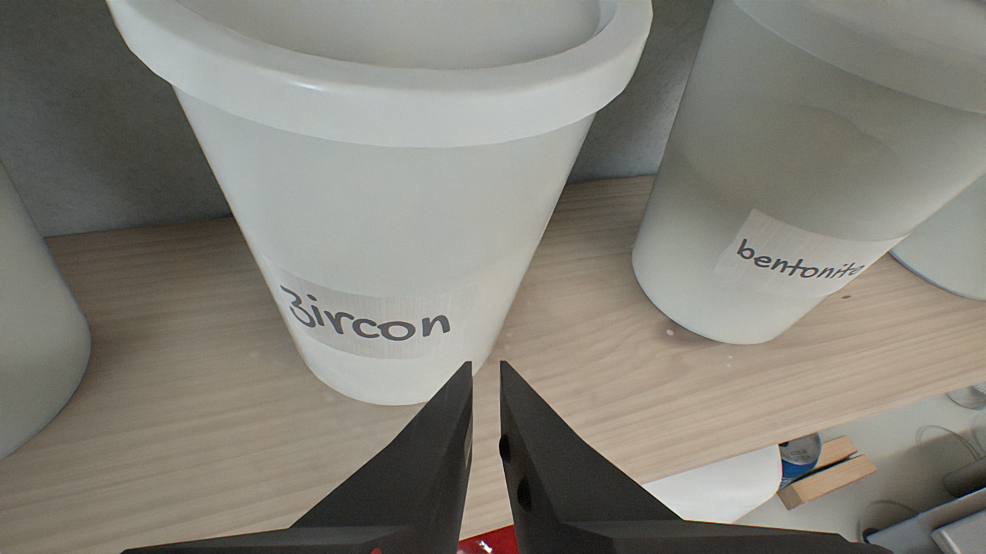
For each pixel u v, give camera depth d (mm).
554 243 273
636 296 258
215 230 247
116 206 237
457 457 98
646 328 246
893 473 605
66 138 208
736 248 201
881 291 286
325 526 69
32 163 212
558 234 278
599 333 241
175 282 226
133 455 180
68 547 160
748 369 240
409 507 72
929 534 477
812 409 231
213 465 181
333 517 71
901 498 587
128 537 164
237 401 197
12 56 182
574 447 87
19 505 166
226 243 243
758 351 247
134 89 202
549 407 101
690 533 52
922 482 603
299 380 205
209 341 210
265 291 229
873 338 263
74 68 191
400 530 62
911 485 599
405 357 169
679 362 237
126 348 204
